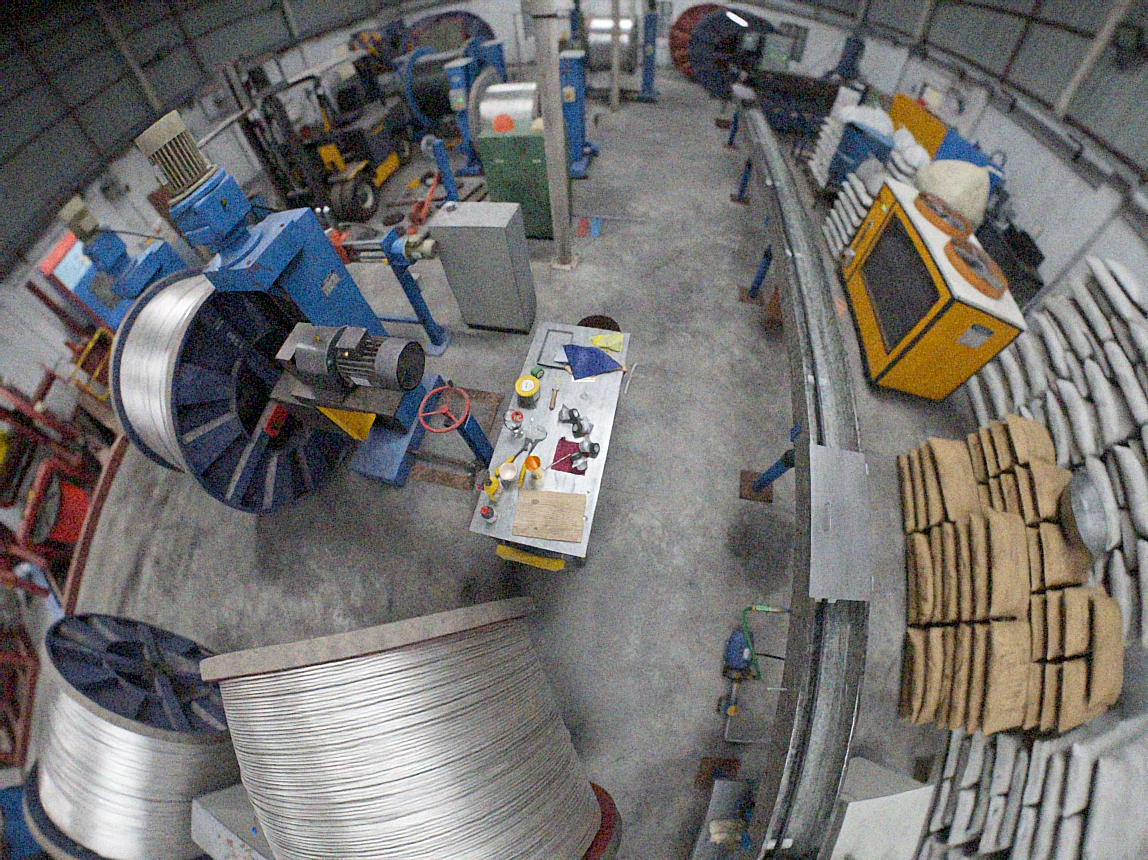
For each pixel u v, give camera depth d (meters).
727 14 4.432
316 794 0.632
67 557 2.242
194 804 0.736
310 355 1.314
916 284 2.239
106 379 3.164
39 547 1.760
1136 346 0.921
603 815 1.113
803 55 6.560
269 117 2.785
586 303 3.454
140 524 2.471
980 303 1.759
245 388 2.468
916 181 2.833
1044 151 1.769
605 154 4.992
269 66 4.954
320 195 3.823
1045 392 1.895
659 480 2.649
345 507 2.604
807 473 1.603
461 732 0.920
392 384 1.327
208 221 0.914
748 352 3.150
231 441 1.584
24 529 1.546
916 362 2.445
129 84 2.269
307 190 3.741
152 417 1.340
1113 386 1.152
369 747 0.765
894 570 2.219
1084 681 0.690
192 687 1.520
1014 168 2.348
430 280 3.720
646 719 1.922
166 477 2.730
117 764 0.559
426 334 3.359
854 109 3.245
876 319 2.827
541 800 0.913
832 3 4.979
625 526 2.508
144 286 1.509
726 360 3.113
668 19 6.796
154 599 2.128
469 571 2.389
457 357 3.213
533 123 2.889
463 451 2.798
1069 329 1.541
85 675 0.688
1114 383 1.184
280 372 1.884
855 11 4.894
